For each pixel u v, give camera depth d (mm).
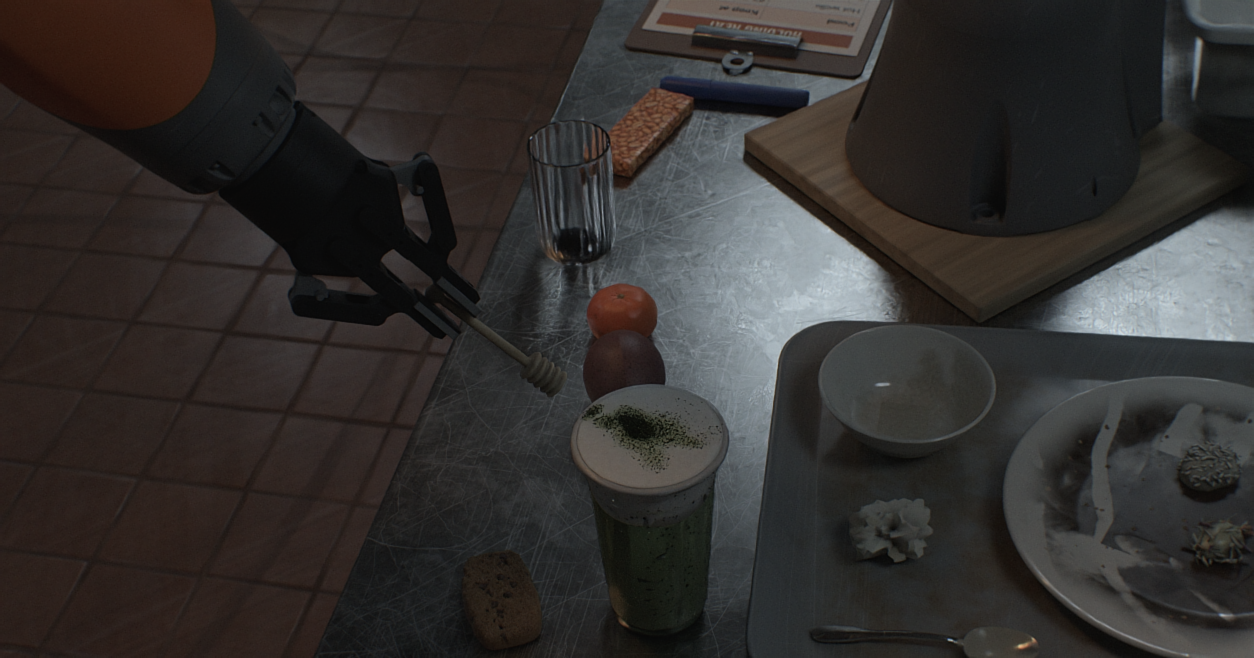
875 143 1433
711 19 1693
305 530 2457
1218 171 1449
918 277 1385
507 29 3456
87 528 2480
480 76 3331
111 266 2936
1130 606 1105
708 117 1574
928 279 1375
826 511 1200
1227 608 1110
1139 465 1208
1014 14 1310
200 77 983
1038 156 1368
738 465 1241
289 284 2879
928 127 1383
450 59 3382
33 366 2751
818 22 1680
